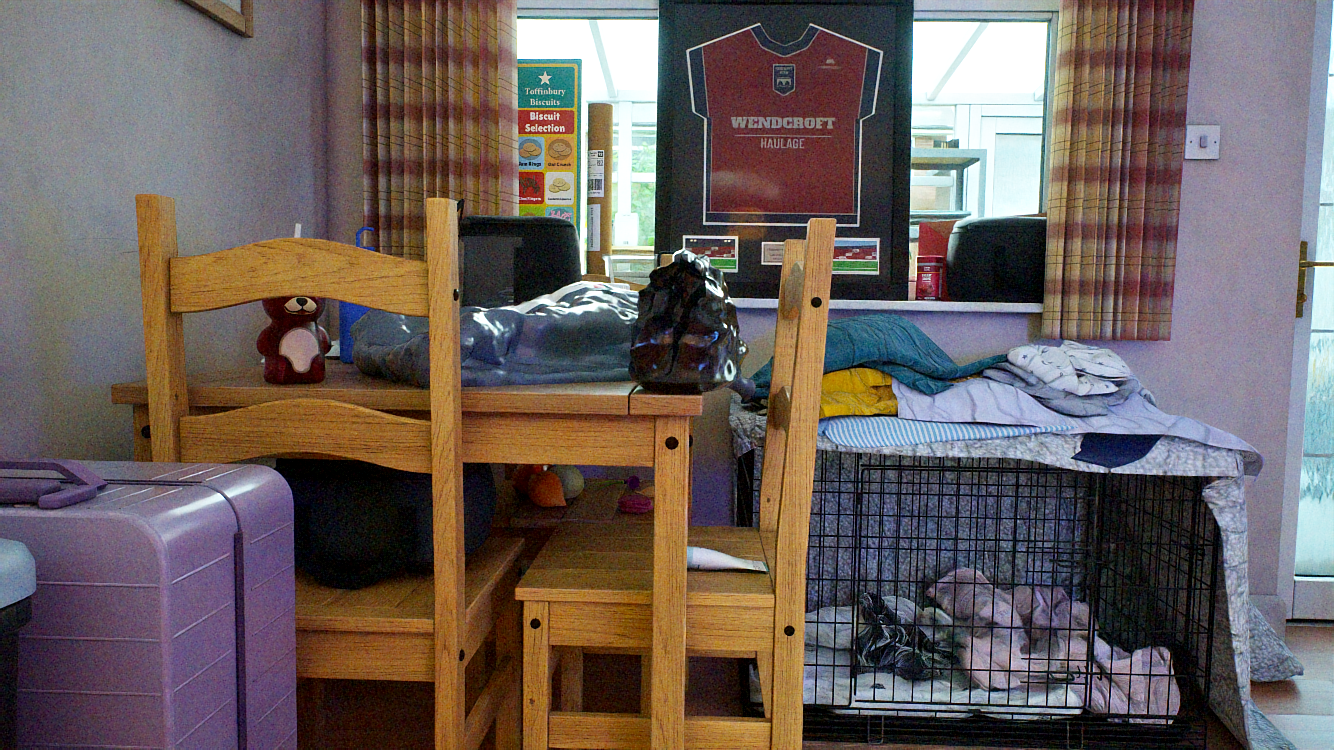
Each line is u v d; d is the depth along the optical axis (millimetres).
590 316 1440
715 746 1321
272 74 2033
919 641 2172
